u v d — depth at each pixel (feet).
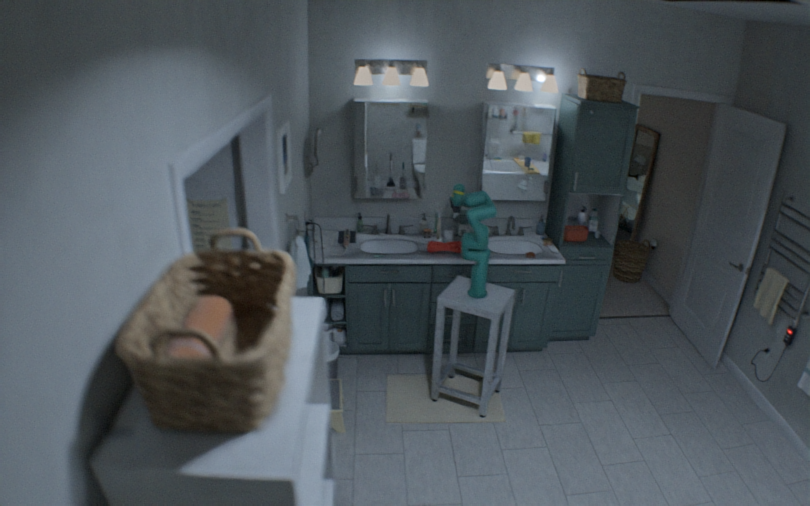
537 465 9.862
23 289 1.960
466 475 9.634
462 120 12.227
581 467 9.777
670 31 11.459
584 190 11.808
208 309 3.296
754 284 11.724
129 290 3.063
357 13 11.031
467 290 10.765
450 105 12.058
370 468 9.741
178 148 3.884
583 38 11.498
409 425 10.903
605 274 12.802
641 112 17.582
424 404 11.514
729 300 12.024
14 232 1.894
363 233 12.980
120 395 2.872
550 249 12.307
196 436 2.633
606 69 11.836
